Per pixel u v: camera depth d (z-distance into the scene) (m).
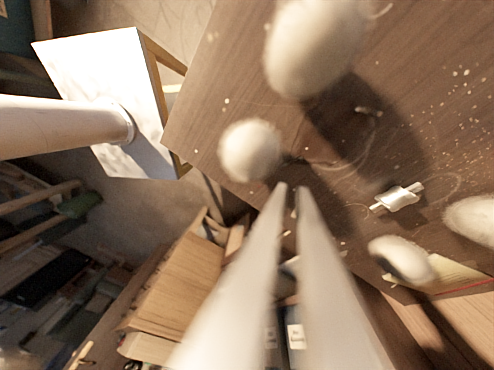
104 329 0.985
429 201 0.173
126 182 1.225
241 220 1.042
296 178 0.181
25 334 1.728
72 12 0.631
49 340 1.806
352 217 0.204
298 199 0.073
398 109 0.125
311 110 0.136
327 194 0.188
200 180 1.098
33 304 1.711
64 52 0.244
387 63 0.109
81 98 0.288
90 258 2.485
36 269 1.954
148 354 0.455
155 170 0.369
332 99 0.129
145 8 0.597
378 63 0.110
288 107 0.138
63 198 1.227
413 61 0.106
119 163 0.373
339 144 0.150
